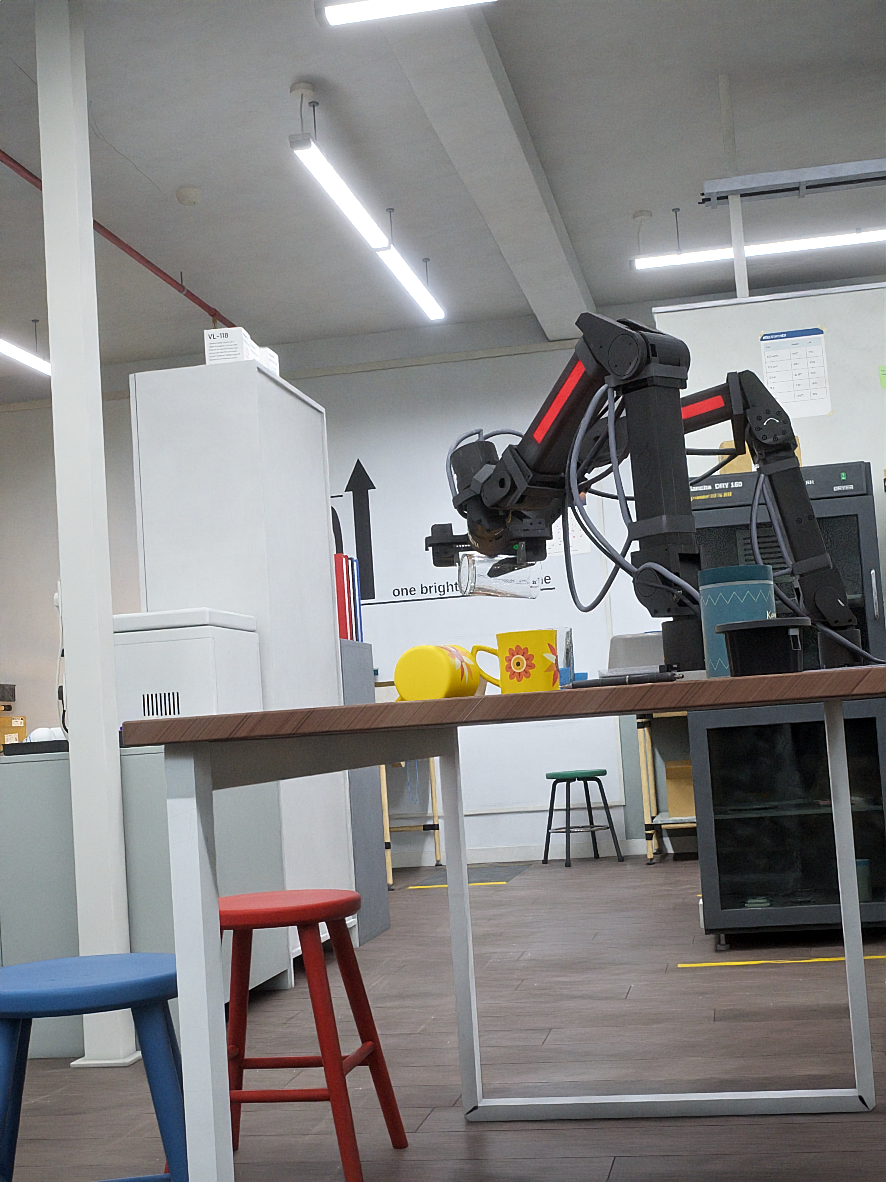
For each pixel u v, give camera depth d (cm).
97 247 690.6
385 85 539.1
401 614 857.8
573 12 493.0
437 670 209.2
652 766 823.0
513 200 618.1
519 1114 286.3
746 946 478.6
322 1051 249.0
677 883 671.3
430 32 463.8
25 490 903.8
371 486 865.7
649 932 524.9
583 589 840.3
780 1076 306.5
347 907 258.0
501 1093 308.7
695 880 678.3
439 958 498.5
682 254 687.9
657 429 181.2
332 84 535.2
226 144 582.3
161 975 184.7
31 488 903.2
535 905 626.4
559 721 838.0
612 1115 283.2
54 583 896.7
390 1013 406.0
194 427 476.9
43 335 828.6
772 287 832.2
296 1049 366.9
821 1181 236.7
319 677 521.5
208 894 157.1
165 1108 182.0
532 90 551.9
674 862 767.8
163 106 543.7
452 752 291.1
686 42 520.7
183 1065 154.2
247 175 615.8
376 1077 271.7
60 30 382.5
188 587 473.9
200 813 156.7
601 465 237.7
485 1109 287.5
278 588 483.5
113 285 748.6
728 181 540.3
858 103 583.8
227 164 602.6
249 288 769.4
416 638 855.4
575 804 832.3
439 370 862.9
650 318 843.2
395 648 857.2
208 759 160.3
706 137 608.5
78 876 367.3
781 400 534.6
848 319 532.3
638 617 833.9
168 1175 204.1
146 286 754.0
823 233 676.8
